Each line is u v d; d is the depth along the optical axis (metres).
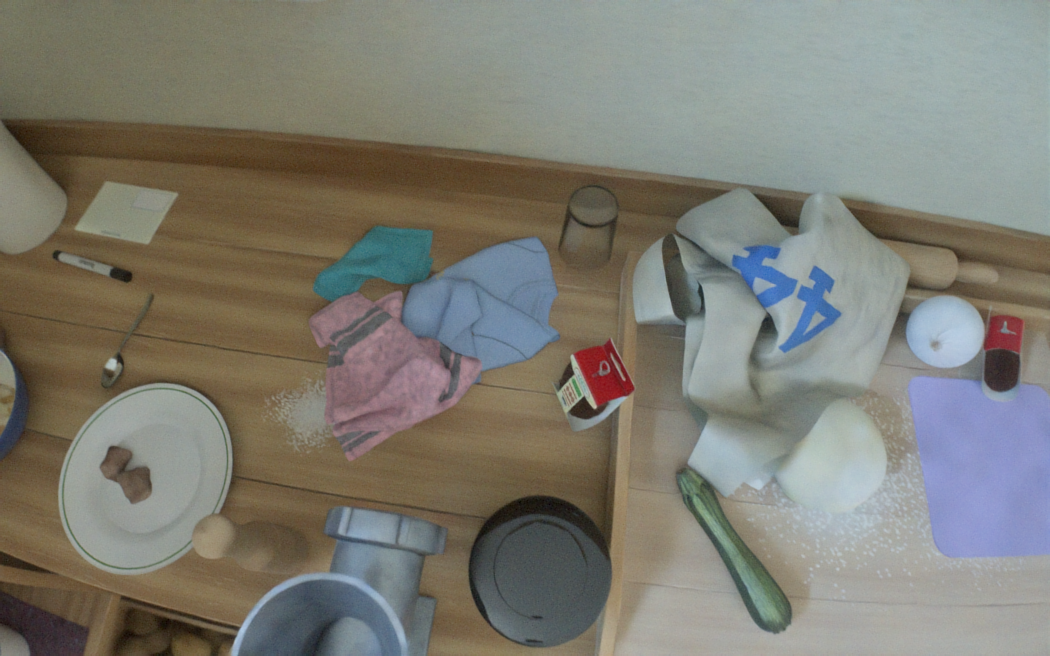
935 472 0.570
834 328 0.577
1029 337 0.655
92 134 0.740
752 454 0.485
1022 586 0.512
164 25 0.579
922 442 0.586
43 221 0.699
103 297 0.676
